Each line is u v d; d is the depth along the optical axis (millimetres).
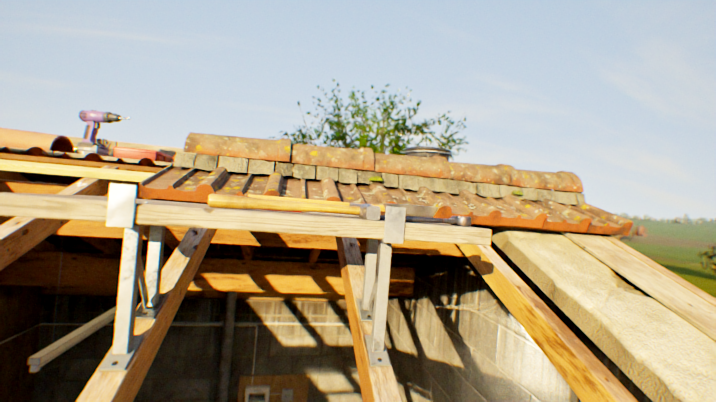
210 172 1453
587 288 1189
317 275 2783
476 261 1307
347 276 1022
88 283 2447
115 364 615
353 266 1040
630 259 1417
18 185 1388
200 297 3449
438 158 1731
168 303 799
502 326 1739
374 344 732
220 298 3471
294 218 657
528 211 1526
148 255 751
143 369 683
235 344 3458
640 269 1343
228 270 2642
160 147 2348
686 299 1180
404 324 3101
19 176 1561
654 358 911
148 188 1172
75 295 3200
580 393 814
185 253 967
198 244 1024
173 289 828
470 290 2056
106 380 592
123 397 603
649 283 1246
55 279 2405
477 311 1973
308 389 3605
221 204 698
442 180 1668
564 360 868
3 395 2764
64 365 3150
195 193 1204
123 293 634
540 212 1478
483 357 1868
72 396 3161
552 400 1381
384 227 690
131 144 2311
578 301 1125
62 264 2414
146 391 3289
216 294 3478
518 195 1740
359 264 1055
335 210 751
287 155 1527
